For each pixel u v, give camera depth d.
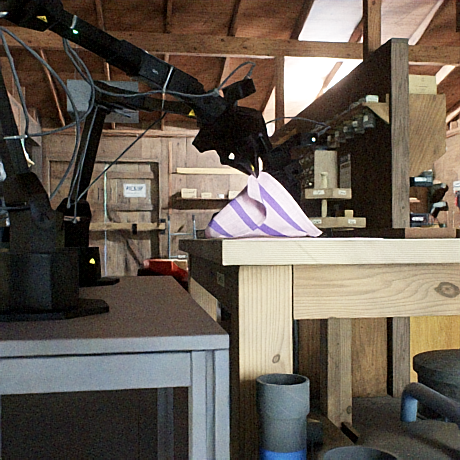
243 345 0.934
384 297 0.969
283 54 6.035
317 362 3.169
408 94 3.207
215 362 0.618
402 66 3.203
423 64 6.336
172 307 0.859
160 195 8.129
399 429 0.751
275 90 6.058
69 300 0.795
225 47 5.949
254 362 0.937
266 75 7.055
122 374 0.604
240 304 0.934
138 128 8.089
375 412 2.922
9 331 0.642
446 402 0.691
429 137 3.277
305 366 3.160
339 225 3.166
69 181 8.030
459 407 0.668
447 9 5.924
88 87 5.552
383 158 3.305
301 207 5.045
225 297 1.121
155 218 8.195
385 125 3.276
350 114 3.428
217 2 5.671
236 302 0.956
